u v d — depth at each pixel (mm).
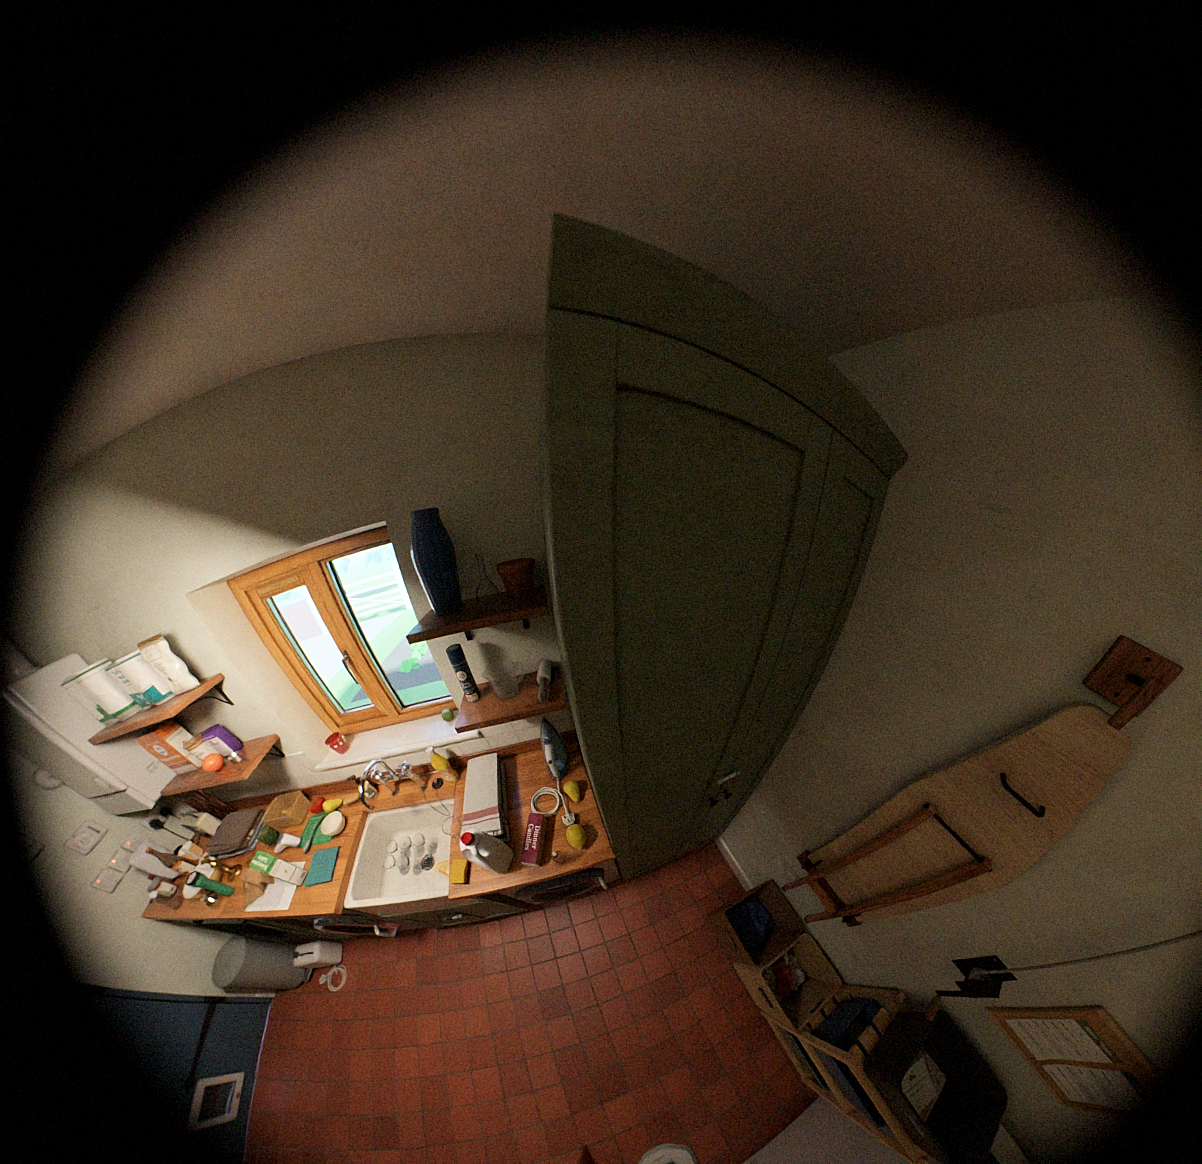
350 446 267
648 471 217
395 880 627
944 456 231
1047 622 159
